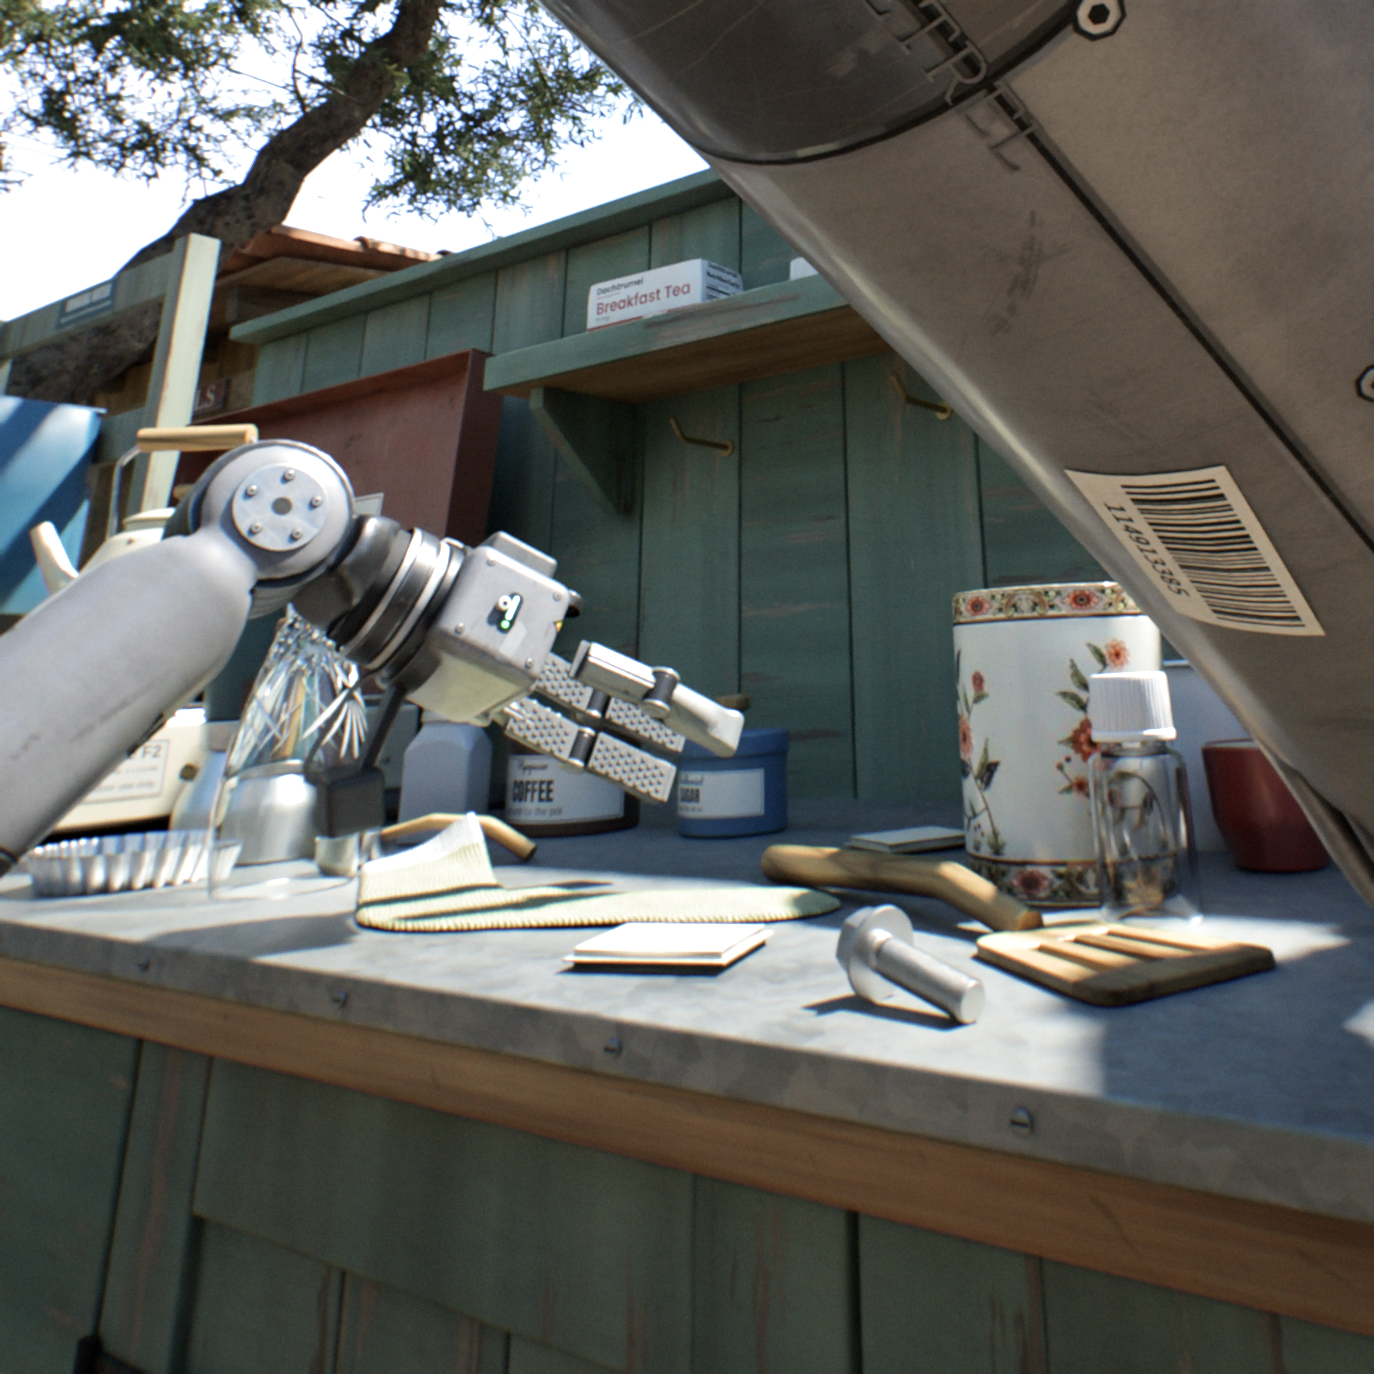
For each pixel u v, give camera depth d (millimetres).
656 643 1097
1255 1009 341
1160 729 470
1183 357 107
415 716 1066
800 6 91
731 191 1194
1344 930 431
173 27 3597
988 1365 290
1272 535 119
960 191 100
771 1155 323
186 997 482
